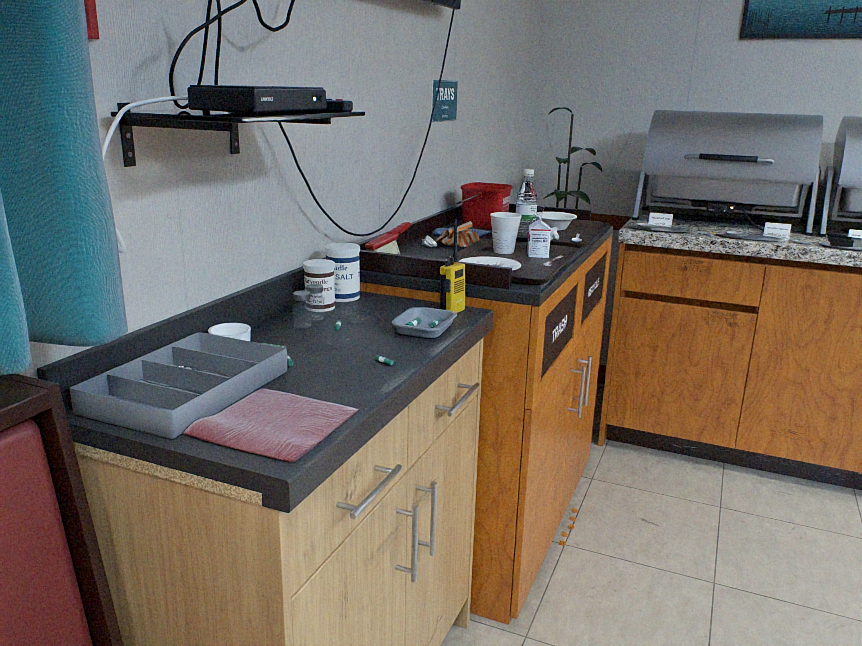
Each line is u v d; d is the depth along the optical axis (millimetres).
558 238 2278
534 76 3342
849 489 2728
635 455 2943
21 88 880
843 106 2918
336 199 1852
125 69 1175
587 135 3341
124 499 1105
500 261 1955
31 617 1010
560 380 2074
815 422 2653
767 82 2999
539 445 1932
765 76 2996
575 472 2582
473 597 2022
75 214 925
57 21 861
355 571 1249
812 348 2586
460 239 2190
